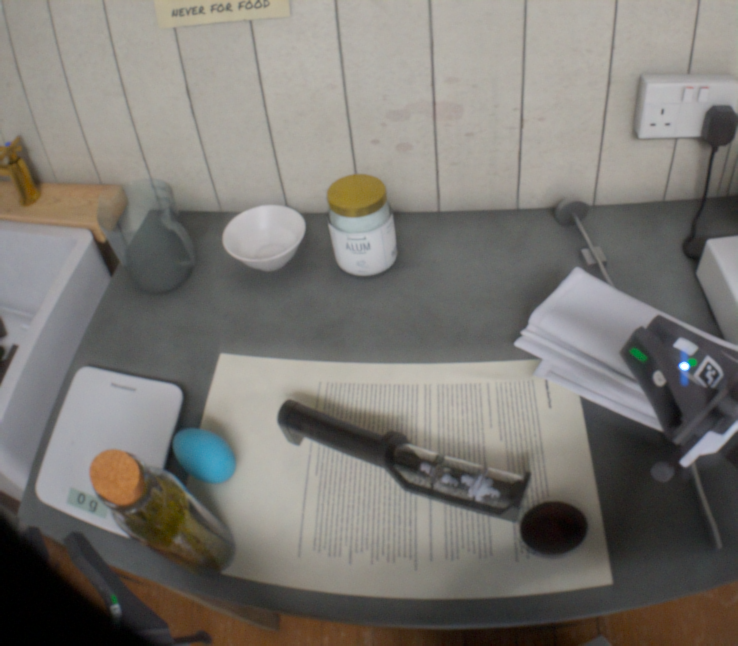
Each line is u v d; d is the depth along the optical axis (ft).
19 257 2.378
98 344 1.903
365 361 2.002
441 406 1.827
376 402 1.833
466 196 2.790
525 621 1.084
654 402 1.078
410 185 2.743
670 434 0.998
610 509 1.429
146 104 2.448
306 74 2.421
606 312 1.936
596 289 2.011
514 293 2.326
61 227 2.362
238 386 1.840
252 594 1.092
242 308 2.201
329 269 2.442
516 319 2.198
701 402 1.003
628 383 1.712
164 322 2.078
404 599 1.154
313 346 2.052
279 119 2.528
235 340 2.042
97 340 1.921
